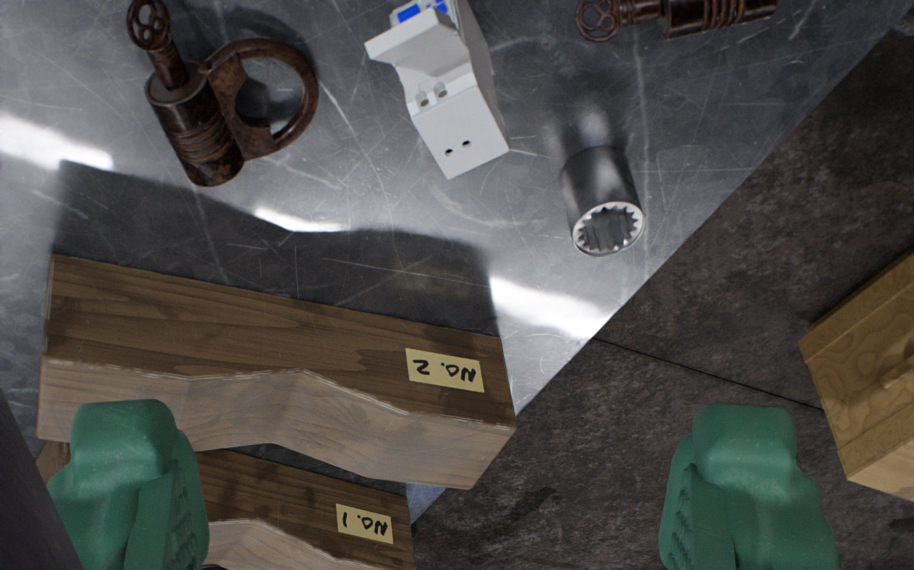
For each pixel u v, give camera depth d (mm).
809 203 1834
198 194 602
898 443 1879
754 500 145
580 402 2320
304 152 584
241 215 621
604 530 2925
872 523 3104
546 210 648
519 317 740
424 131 480
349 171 600
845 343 2026
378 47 428
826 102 1633
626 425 2432
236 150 549
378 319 713
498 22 525
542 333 760
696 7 493
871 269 2021
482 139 488
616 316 2057
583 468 2592
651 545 3054
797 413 2477
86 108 541
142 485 146
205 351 638
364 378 681
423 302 712
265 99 549
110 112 545
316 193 612
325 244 651
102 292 628
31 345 704
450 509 2702
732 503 143
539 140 597
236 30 511
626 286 723
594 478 2645
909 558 3389
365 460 734
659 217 665
